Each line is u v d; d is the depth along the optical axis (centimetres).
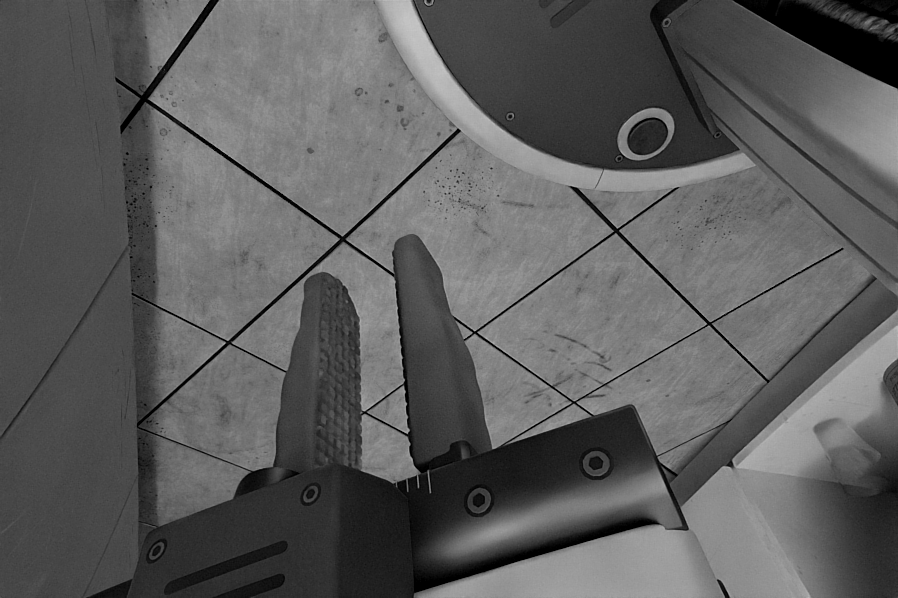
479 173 84.1
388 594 8.0
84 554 76.7
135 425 86.7
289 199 84.9
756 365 116.9
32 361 49.0
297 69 73.0
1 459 48.3
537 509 8.7
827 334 109.6
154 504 132.3
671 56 47.9
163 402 111.3
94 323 60.9
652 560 7.6
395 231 89.5
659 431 129.4
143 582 8.1
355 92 75.2
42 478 56.9
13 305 44.2
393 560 8.4
